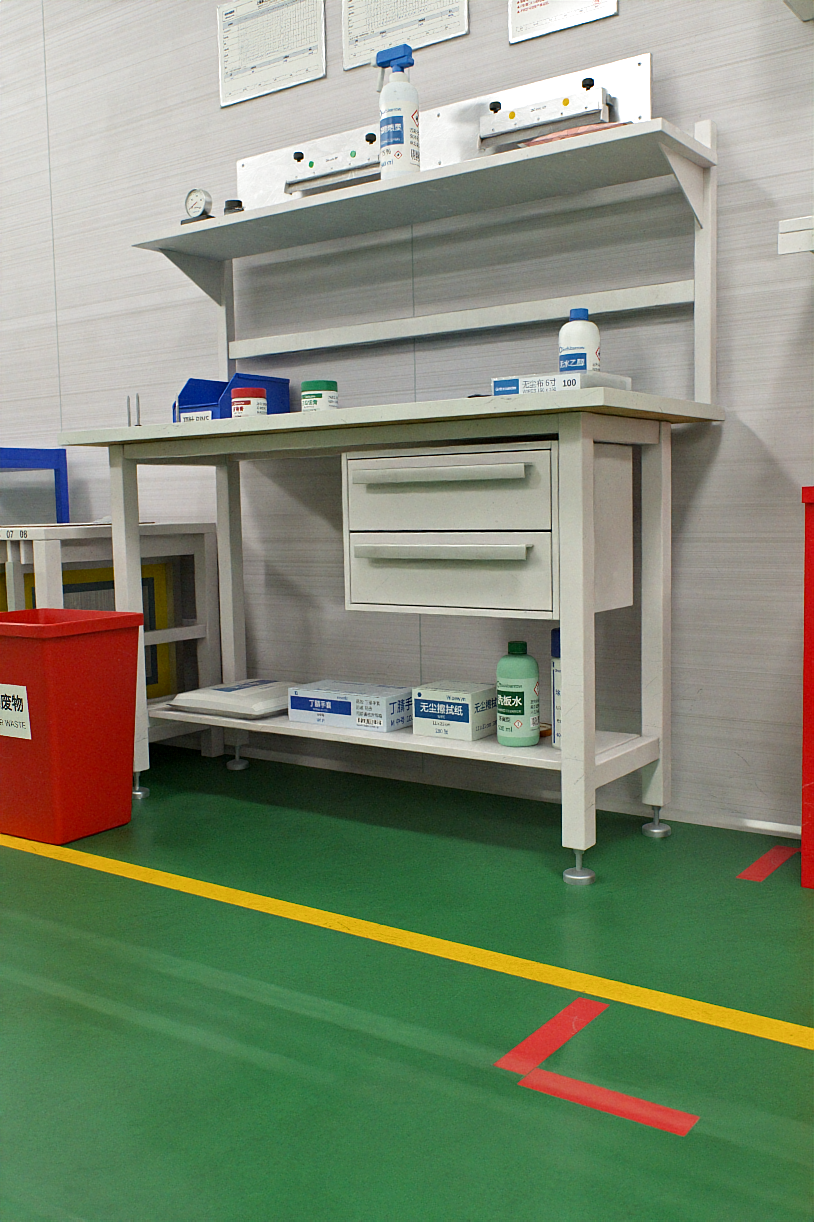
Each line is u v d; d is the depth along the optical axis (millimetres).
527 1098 1146
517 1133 1083
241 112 2607
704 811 2108
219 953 1538
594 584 1863
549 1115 1114
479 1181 1007
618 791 2206
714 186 1963
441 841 2028
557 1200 977
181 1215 967
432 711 2042
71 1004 1388
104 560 2588
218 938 1592
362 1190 998
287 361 2592
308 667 2635
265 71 2548
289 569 2642
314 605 2608
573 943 1547
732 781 2072
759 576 2012
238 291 2659
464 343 2319
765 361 1973
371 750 2549
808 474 1948
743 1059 1216
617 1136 1074
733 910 1657
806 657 1714
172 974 1472
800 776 2000
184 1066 1227
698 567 2075
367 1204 977
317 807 2275
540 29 2155
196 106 2685
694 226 1972
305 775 2548
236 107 2614
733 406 2012
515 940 1562
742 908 1664
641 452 1981
